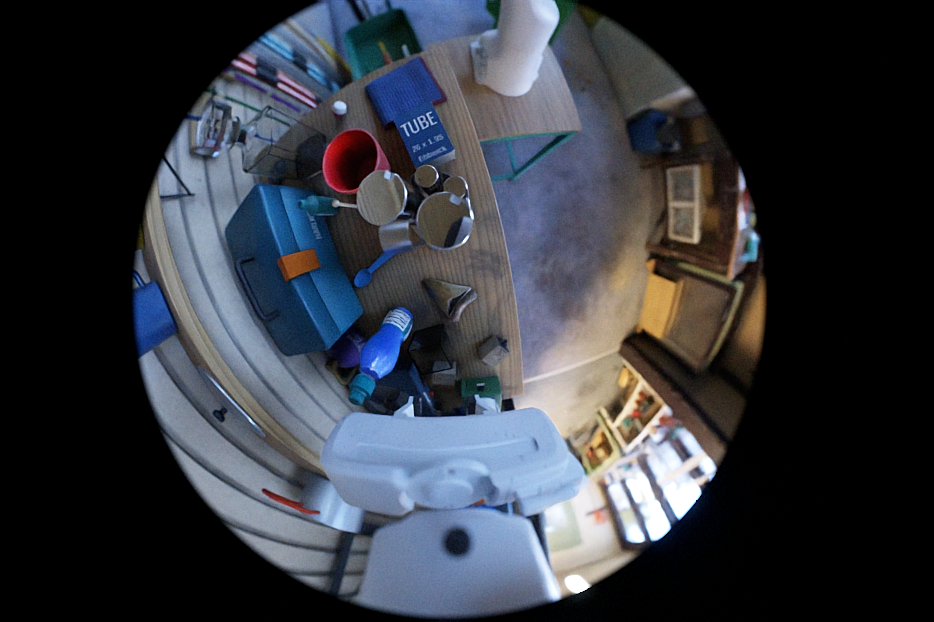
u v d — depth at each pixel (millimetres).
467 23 448
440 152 239
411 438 112
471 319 402
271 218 189
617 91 521
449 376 417
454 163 277
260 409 126
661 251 855
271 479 156
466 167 279
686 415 514
